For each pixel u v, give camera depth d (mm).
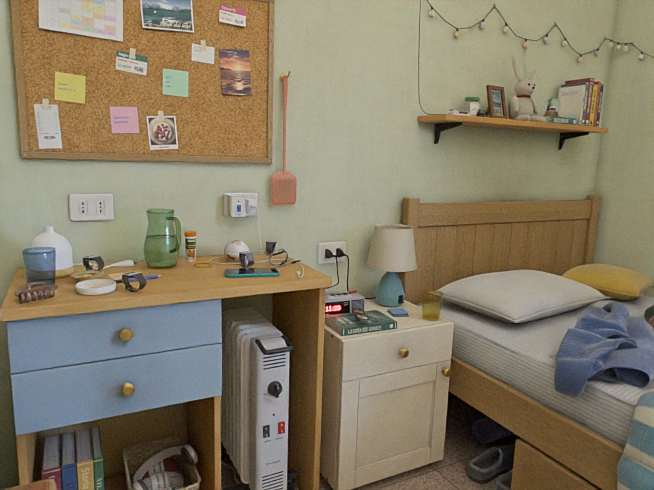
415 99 1941
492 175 2198
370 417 1600
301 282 1361
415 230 1974
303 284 1365
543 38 2203
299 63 1696
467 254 2148
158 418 1651
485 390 1631
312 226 1824
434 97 1982
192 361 1279
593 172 2516
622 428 1250
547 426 1421
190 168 1586
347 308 1728
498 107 2028
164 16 1466
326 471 1645
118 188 1497
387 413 1631
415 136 1971
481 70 2070
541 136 2300
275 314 1760
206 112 1569
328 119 1782
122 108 1455
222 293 1261
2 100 1328
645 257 2329
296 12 1662
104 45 1408
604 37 2451
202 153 1584
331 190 1836
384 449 1651
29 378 1109
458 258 2128
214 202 1640
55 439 1398
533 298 1752
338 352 1526
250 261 1478
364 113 1846
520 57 2159
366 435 1605
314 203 1812
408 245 1788
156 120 1504
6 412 1457
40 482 365
